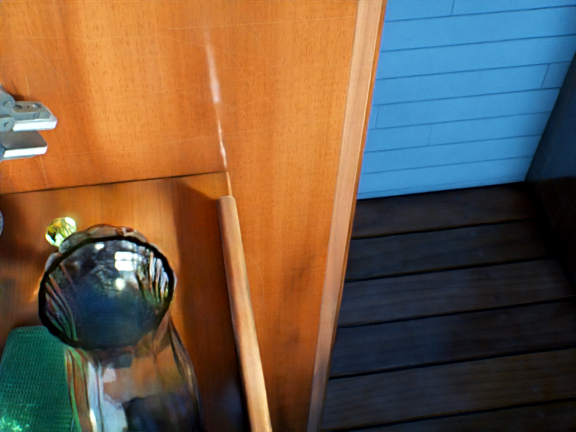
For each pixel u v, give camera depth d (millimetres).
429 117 1638
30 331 584
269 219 775
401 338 1588
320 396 1110
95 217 672
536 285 1674
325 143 702
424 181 1802
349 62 631
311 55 620
